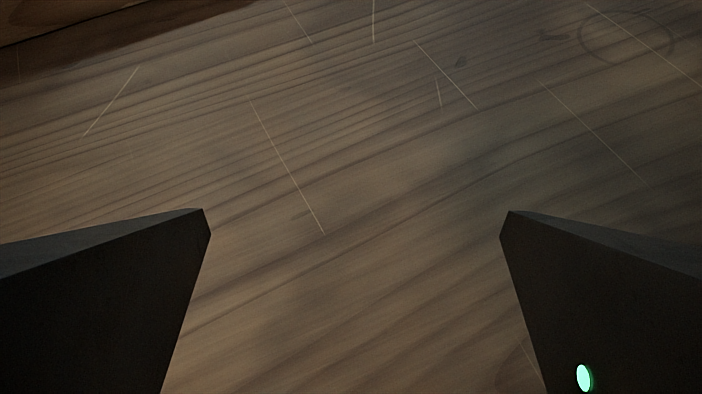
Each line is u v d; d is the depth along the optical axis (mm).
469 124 274
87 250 69
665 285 59
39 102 327
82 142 301
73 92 329
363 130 281
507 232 119
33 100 329
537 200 241
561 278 88
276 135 286
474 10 332
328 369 205
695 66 281
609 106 271
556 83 285
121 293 79
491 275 221
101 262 73
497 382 195
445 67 303
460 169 257
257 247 244
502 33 316
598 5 321
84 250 68
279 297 227
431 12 336
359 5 350
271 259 239
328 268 233
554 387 91
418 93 293
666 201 233
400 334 211
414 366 202
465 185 251
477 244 231
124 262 80
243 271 237
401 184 256
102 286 73
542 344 97
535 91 283
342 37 331
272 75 317
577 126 265
